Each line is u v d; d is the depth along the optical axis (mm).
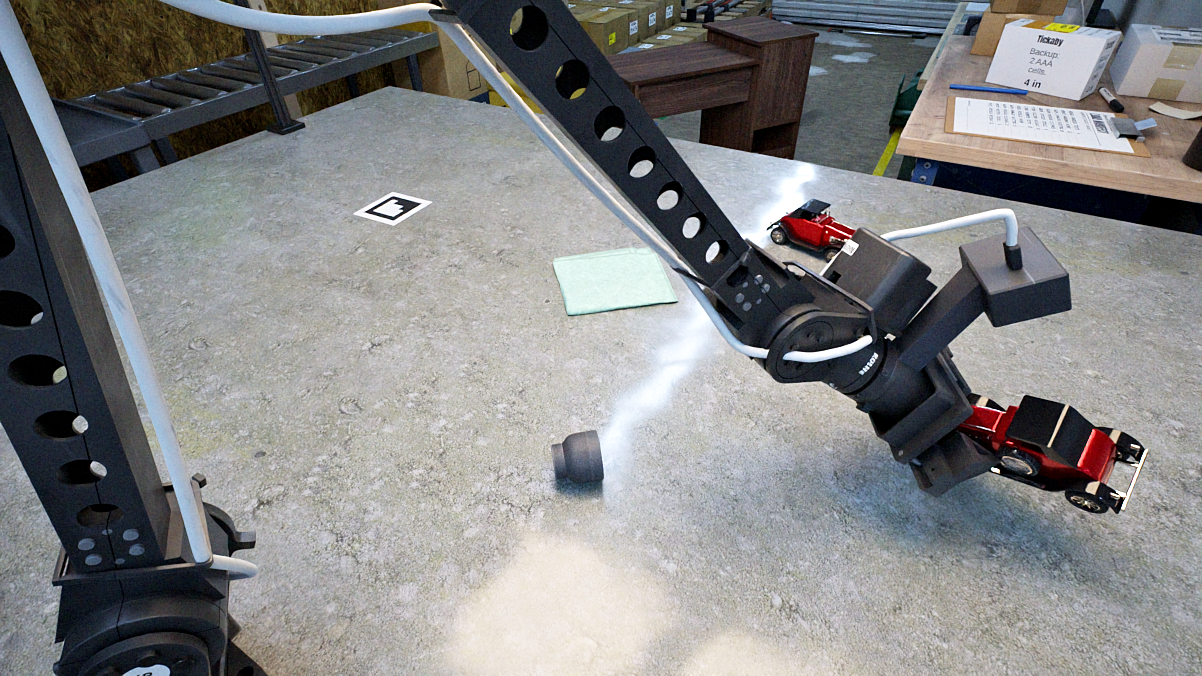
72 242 218
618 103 259
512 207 1012
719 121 2698
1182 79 1197
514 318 764
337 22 217
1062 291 384
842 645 438
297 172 1153
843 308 424
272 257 901
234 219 1003
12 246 218
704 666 429
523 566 494
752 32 2423
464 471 573
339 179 1122
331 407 646
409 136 1293
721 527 518
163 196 1083
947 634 442
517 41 255
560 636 448
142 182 1135
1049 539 501
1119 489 538
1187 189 940
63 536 258
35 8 1992
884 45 5326
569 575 487
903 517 521
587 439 540
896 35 5547
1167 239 876
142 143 1545
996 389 642
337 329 755
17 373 234
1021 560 487
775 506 533
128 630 283
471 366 693
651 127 272
